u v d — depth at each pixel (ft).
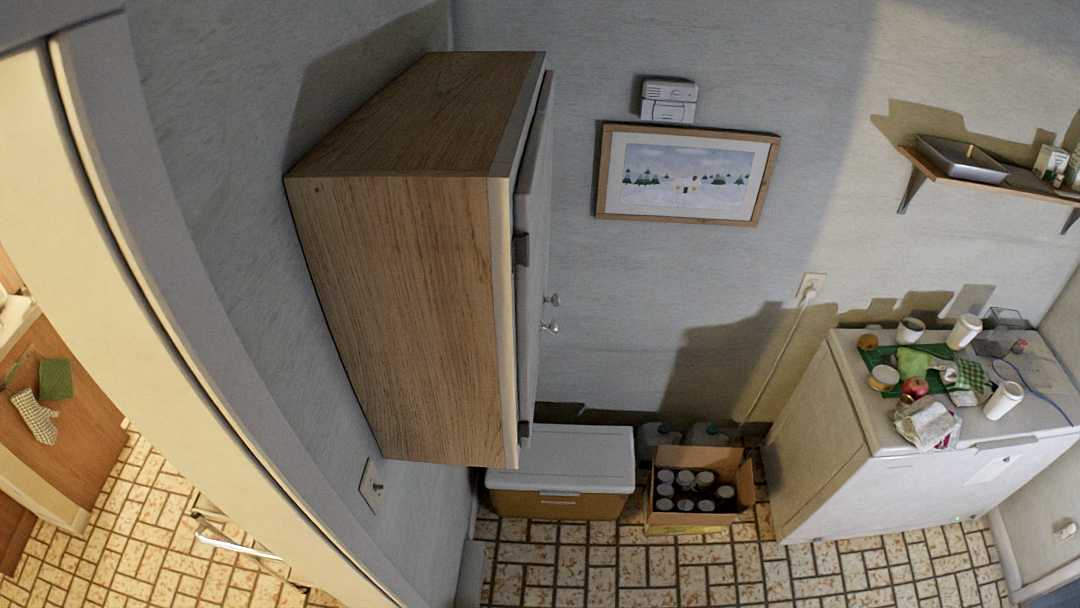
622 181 4.759
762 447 7.144
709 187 4.747
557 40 3.926
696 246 5.266
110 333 1.152
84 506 5.669
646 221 5.037
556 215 5.099
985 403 4.582
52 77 0.689
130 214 0.953
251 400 1.498
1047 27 3.171
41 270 1.009
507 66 2.888
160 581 5.122
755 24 3.699
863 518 5.413
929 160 4.005
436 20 3.353
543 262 3.293
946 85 3.821
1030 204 4.551
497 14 3.784
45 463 5.104
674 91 4.058
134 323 1.115
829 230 5.032
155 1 0.899
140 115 0.924
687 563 5.930
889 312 5.754
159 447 1.583
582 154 4.643
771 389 6.784
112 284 1.026
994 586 4.954
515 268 2.064
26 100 0.696
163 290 1.090
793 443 6.135
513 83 2.585
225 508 1.932
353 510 2.449
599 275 5.578
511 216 1.846
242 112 1.407
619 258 5.416
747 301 5.733
